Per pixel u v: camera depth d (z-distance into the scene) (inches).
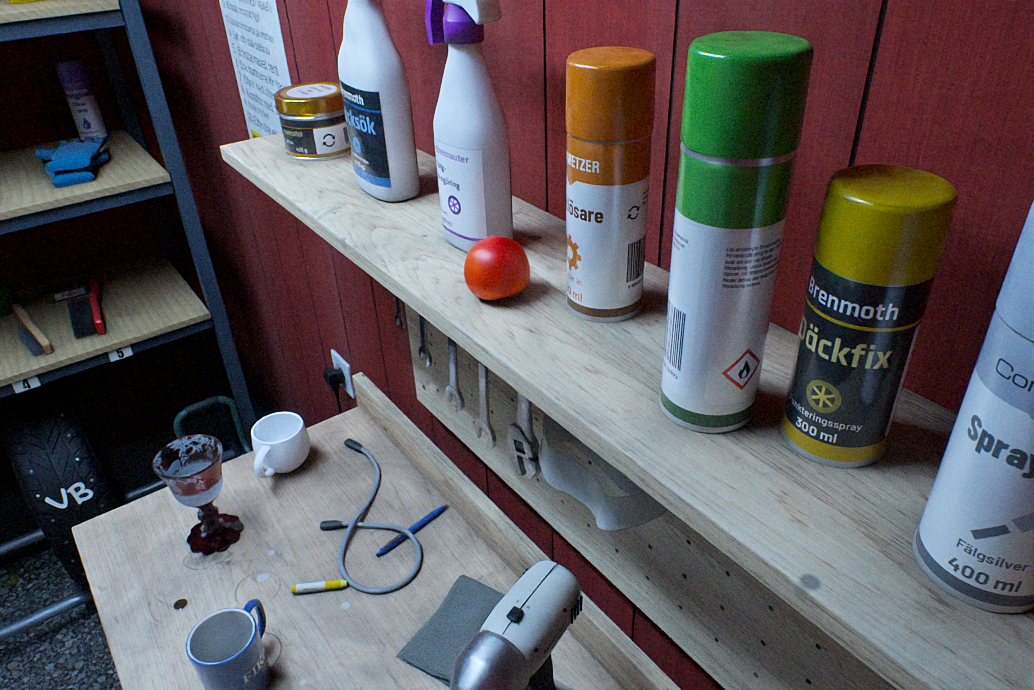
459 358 41.24
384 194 32.79
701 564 29.57
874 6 17.94
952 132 17.49
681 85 23.52
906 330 16.26
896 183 15.59
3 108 73.03
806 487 17.71
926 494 17.40
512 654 27.23
